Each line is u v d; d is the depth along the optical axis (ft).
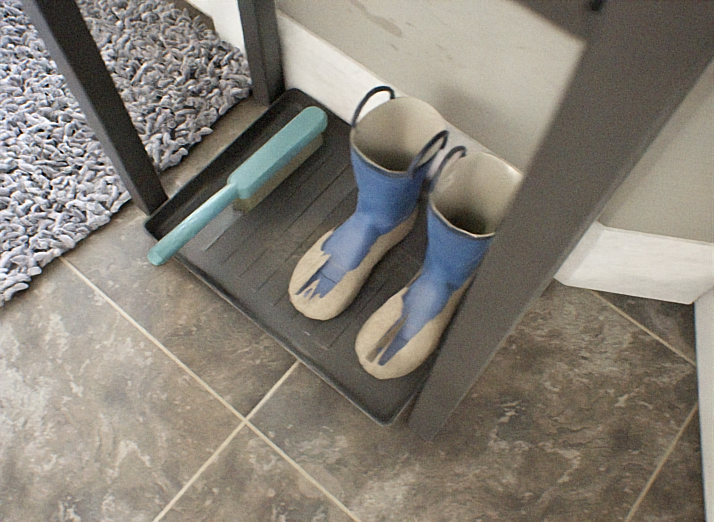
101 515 2.489
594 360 2.812
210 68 3.272
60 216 2.903
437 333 2.681
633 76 0.710
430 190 2.268
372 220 2.686
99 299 2.839
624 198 2.369
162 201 2.971
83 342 2.759
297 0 2.794
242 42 3.250
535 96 2.287
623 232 2.548
